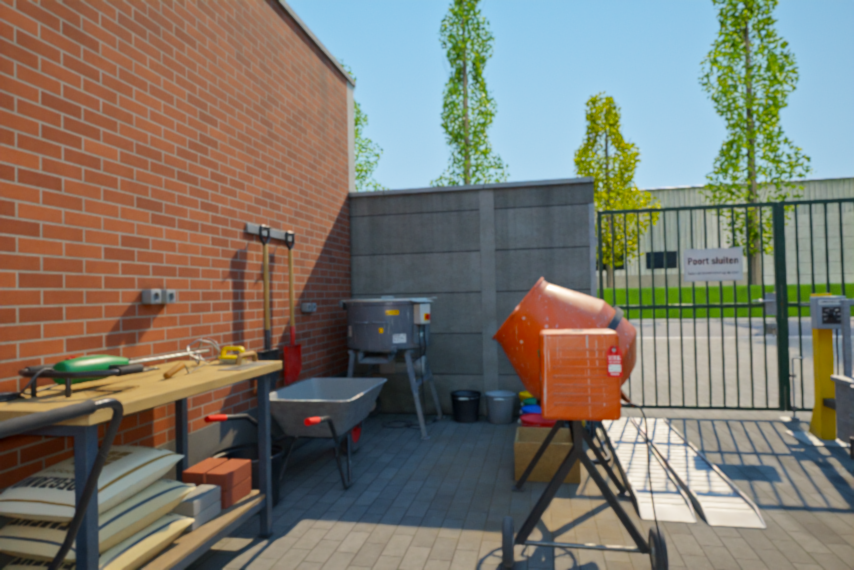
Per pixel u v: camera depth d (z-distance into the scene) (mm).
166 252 2787
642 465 3517
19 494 1721
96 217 2351
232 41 3452
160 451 2091
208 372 2368
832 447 3936
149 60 2701
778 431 4407
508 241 5186
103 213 2389
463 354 5261
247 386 3520
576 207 5059
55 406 1662
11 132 1979
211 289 3161
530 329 2560
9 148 1970
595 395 2054
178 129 2906
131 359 2382
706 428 4554
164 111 2800
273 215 3927
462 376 5260
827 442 4023
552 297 2606
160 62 2780
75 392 1916
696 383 4963
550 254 5103
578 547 2274
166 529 2053
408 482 3400
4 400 1752
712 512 2761
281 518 2888
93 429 1638
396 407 5393
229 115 3396
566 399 2079
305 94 4532
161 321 2737
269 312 3832
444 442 4305
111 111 2450
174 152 2869
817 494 3052
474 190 5260
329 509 2996
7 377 1940
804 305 4739
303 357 4361
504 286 5188
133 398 1770
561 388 2084
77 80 2272
